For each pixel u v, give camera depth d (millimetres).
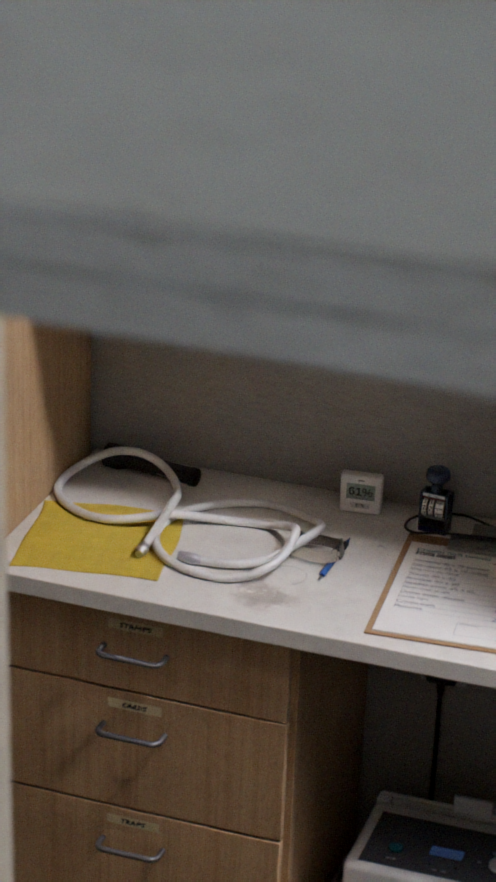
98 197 888
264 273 866
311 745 3239
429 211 844
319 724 3264
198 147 865
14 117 887
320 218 860
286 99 845
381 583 3161
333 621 3054
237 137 858
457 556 3234
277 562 3147
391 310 854
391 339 859
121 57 861
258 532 3296
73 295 898
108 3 854
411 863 3224
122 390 3496
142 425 3509
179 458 3509
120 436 3530
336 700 3343
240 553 3231
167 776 3220
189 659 3126
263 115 851
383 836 3286
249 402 3429
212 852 3247
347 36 827
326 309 863
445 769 3570
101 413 3525
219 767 3182
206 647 3109
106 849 3267
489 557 3234
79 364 3422
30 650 3213
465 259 846
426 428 3346
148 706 3181
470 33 811
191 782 3209
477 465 3342
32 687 3238
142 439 3518
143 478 3453
